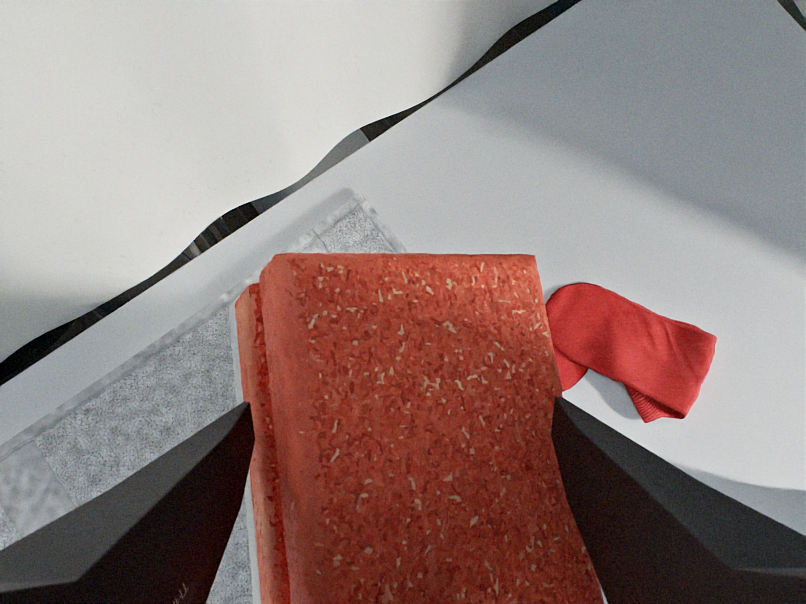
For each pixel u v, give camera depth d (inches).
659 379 18.35
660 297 19.29
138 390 17.74
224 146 15.42
